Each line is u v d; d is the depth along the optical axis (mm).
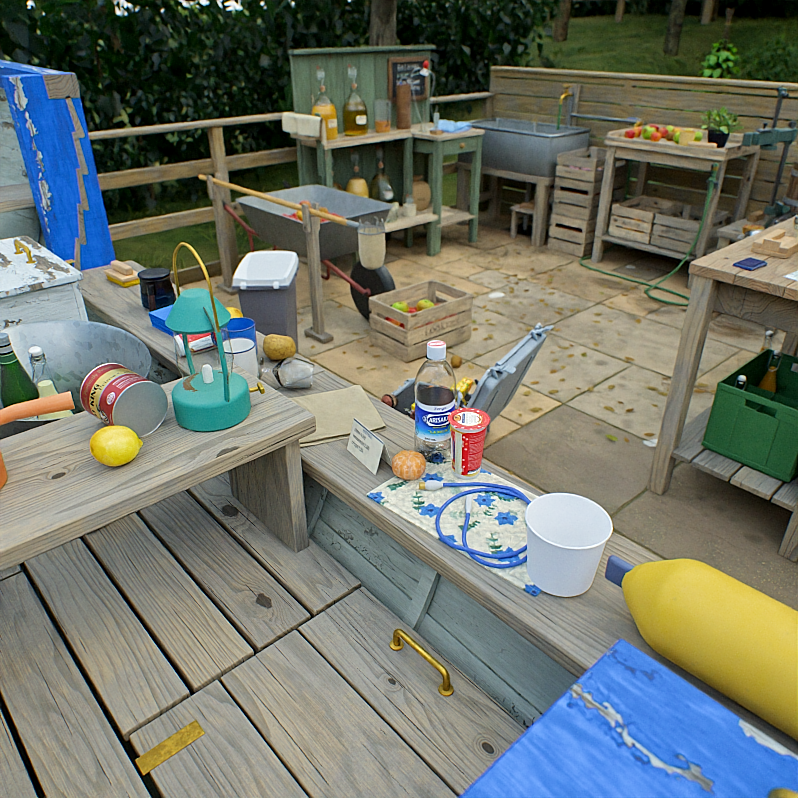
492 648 1053
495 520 1057
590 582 920
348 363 3441
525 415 2983
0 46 5083
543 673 989
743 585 783
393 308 3377
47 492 931
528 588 930
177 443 1038
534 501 941
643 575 827
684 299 4213
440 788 858
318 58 4401
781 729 721
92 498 919
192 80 6107
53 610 1122
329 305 4144
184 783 864
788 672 693
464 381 2800
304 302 4189
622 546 1009
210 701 969
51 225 2032
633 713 607
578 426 2901
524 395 3142
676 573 795
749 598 755
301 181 4656
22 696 977
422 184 5201
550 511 966
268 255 3108
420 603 1126
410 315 3304
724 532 2299
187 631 1081
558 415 2984
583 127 5205
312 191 4375
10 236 2316
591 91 5054
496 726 933
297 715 949
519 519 1059
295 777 879
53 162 1972
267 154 4532
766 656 708
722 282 2094
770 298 2001
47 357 1611
